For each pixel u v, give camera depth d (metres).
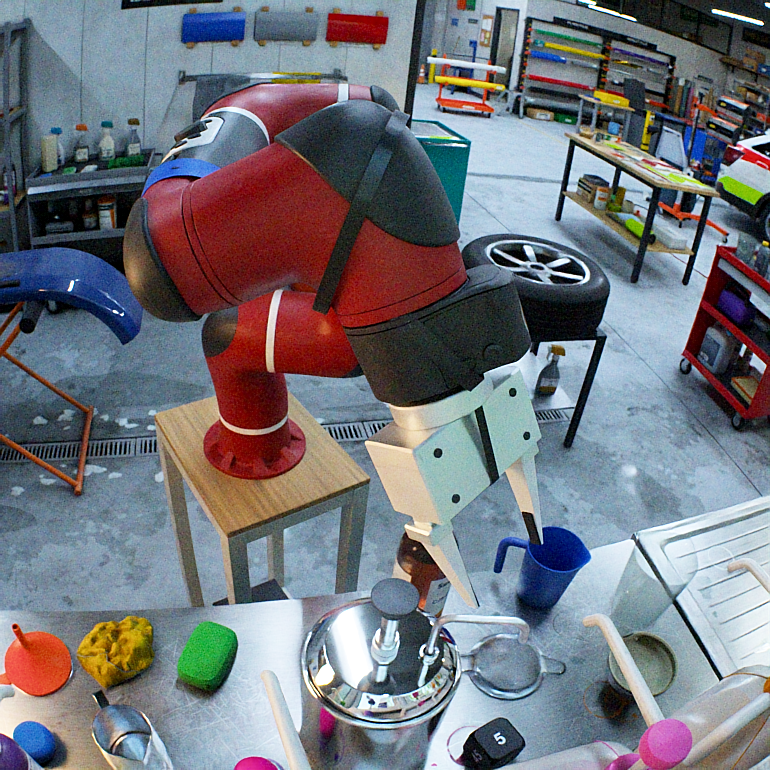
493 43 11.245
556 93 10.671
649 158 4.816
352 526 1.293
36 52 2.808
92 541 2.084
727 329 3.160
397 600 0.577
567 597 1.013
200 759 0.710
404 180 0.332
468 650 0.915
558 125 10.566
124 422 2.653
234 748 0.735
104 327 3.294
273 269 0.357
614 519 2.448
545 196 6.207
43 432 2.527
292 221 0.337
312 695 0.608
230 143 0.506
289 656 0.878
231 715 0.779
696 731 0.514
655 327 3.965
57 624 0.848
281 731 0.410
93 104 3.126
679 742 0.395
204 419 1.334
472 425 0.398
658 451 2.849
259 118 0.616
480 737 0.728
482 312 0.361
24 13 2.627
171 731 0.739
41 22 2.705
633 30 10.294
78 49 2.893
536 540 0.479
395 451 0.385
